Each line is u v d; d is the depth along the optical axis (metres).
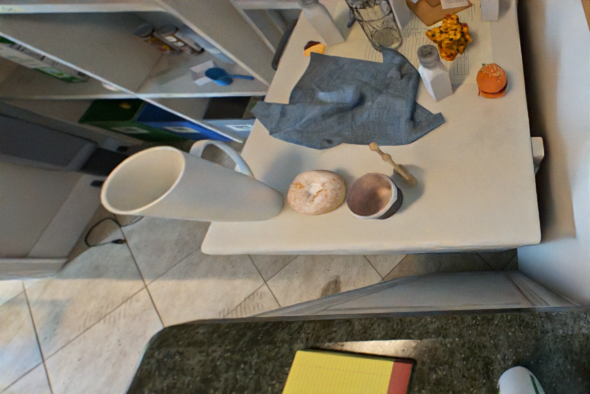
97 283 1.083
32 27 0.742
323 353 0.237
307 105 0.425
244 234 0.347
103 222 1.190
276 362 0.240
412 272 1.109
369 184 0.335
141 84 0.974
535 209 0.366
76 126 1.167
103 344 0.993
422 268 1.116
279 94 0.447
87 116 1.167
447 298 0.437
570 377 0.237
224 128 1.238
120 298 1.060
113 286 1.078
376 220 0.356
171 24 0.960
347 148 0.403
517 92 0.453
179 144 1.368
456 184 0.379
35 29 0.747
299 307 0.408
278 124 0.418
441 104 0.441
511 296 0.437
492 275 0.888
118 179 0.236
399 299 0.441
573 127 0.362
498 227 0.353
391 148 0.404
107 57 0.888
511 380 0.212
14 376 0.950
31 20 0.741
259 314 0.348
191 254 1.134
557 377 0.237
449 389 0.232
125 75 0.932
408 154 0.400
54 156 1.007
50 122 1.098
